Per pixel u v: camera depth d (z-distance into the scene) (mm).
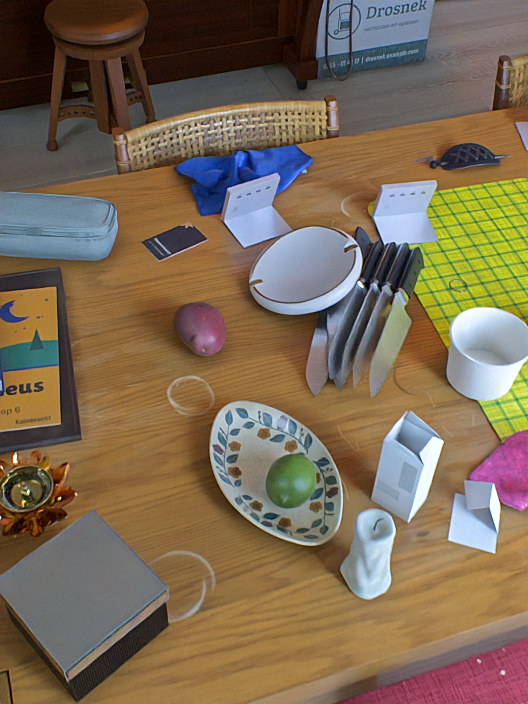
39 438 1114
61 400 1159
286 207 1479
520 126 1669
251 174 1487
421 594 992
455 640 972
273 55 3167
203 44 3037
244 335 1268
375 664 943
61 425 1130
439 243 1421
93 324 1275
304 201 1492
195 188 1489
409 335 1277
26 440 1112
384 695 1210
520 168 1577
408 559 1022
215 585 993
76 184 1508
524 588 1001
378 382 1171
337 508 1036
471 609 981
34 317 1260
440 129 1659
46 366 1196
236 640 948
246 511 1031
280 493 1019
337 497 1047
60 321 1260
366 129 3028
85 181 1515
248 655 937
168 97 3137
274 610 974
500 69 1780
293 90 3194
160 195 1493
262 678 920
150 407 1170
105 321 1280
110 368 1216
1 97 2896
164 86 3188
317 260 1325
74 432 1123
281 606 977
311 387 1191
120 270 1358
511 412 1178
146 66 3013
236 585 993
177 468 1103
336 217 1464
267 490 1035
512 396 1198
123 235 1417
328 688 950
